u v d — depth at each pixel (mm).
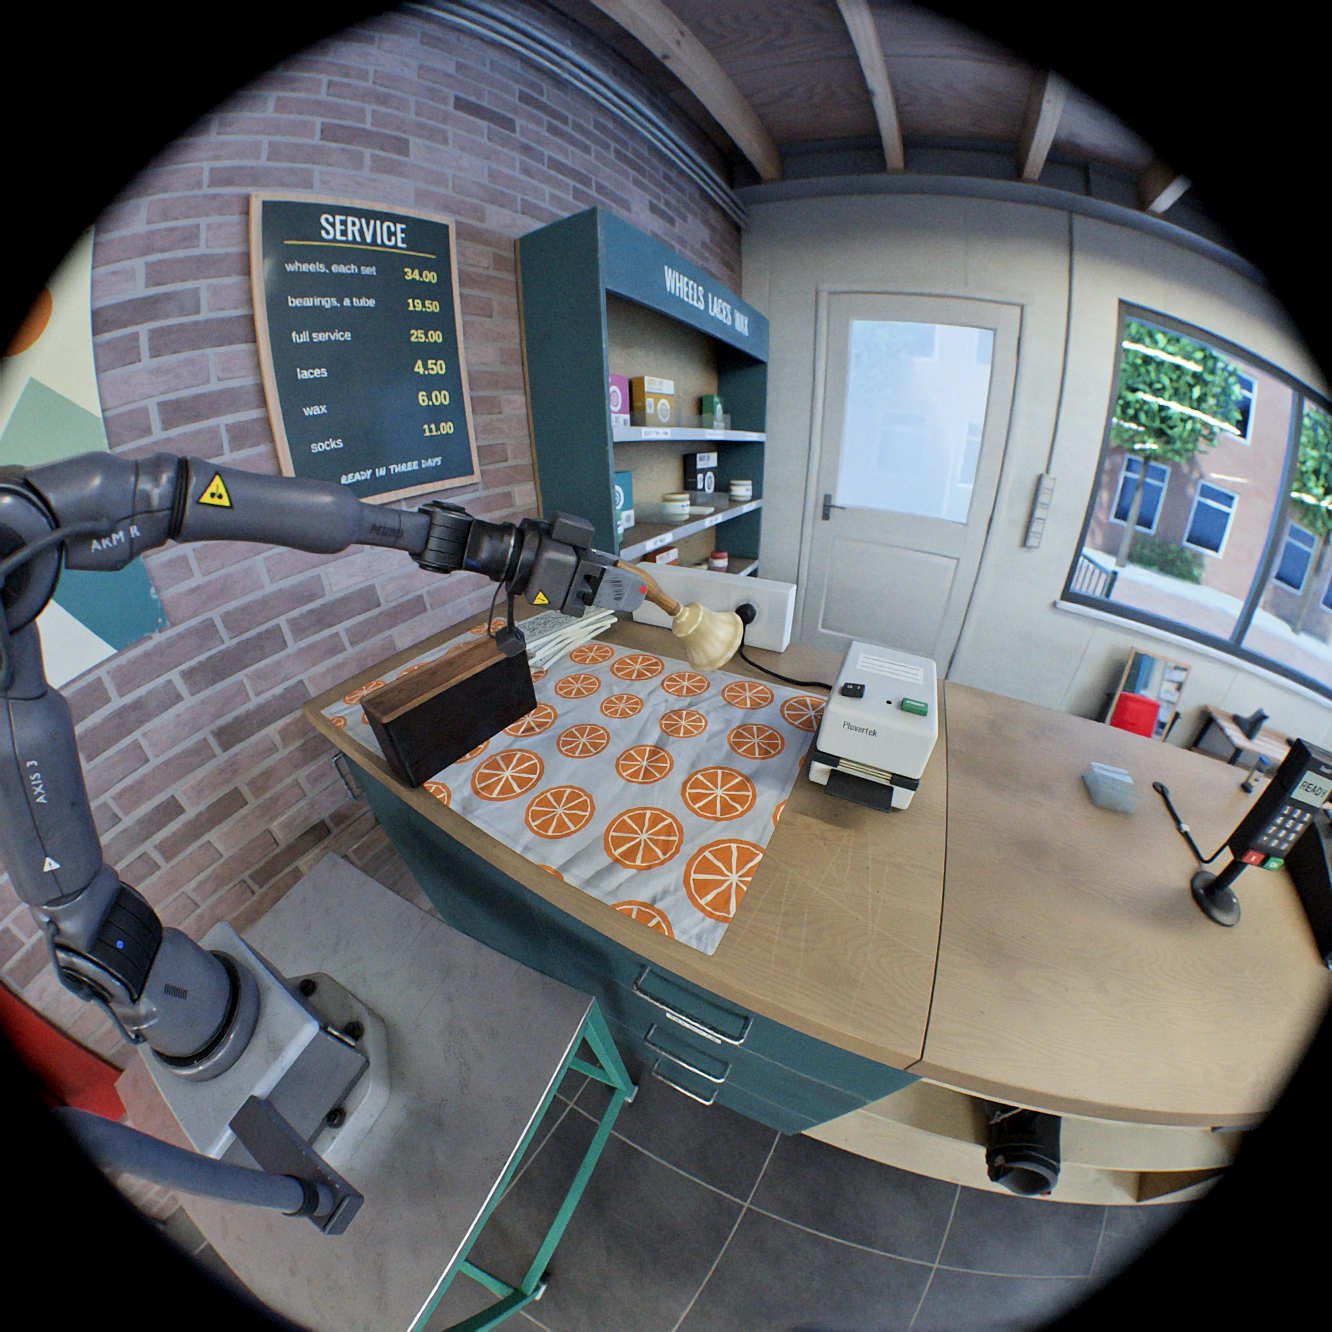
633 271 826
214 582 540
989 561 1900
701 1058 621
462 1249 218
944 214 1162
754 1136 784
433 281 657
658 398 1356
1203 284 614
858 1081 396
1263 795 231
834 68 615
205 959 238
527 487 1120
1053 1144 325
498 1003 444
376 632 859
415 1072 363
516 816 505
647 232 1132
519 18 346
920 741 431
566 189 810
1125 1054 204
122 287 216
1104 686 1808
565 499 1111
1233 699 1338
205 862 590
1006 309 1281
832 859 439
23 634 86
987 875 397
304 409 566
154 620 460
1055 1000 268
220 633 571
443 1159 289
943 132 811
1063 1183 439
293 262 424
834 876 421
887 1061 283
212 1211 151
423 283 642
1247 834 243
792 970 340
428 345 717
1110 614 1658
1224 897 275
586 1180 597
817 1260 510
